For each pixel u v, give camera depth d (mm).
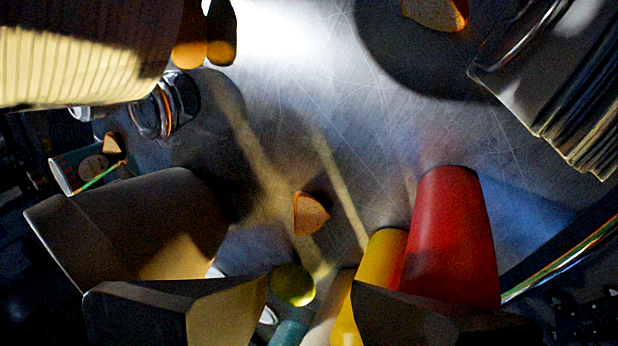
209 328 58
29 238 1782
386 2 165
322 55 206
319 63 211
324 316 257
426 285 112
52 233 174
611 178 141
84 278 171
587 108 56
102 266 186
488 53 149
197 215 314
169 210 282
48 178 1257
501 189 191
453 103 179
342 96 217
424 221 154
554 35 71
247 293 86
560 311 1025
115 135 428
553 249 1005
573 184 159
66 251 172
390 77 192
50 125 1154
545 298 1134
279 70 230
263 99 253
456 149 194
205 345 56
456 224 136
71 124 1286
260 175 306
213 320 60
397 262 215
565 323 985
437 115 189
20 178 1332
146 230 244
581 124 58
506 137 171
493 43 144
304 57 214
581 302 1032
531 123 67
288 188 296
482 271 107
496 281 108
